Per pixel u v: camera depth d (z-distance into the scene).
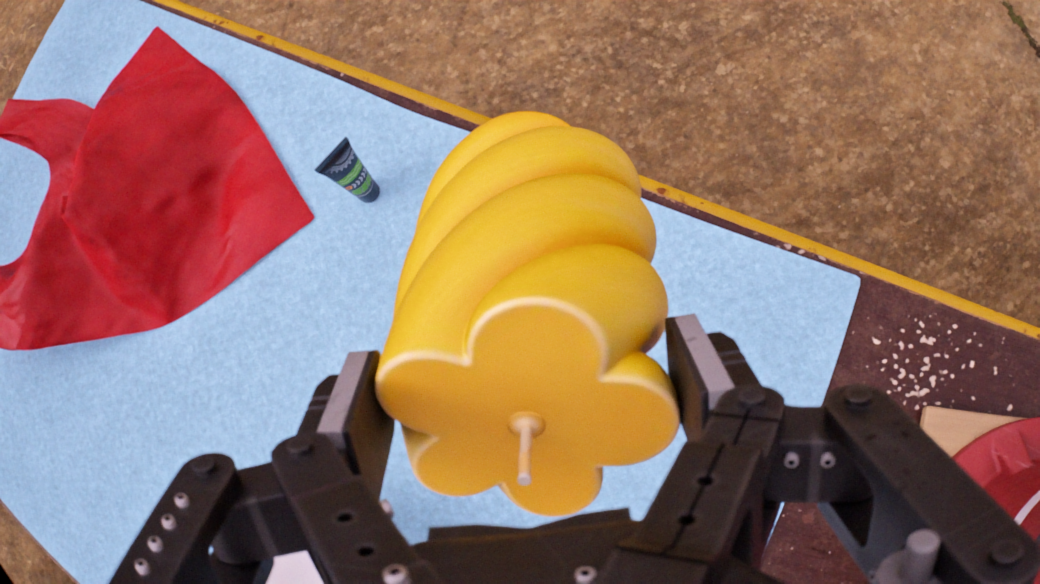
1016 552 0.080
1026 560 0.080
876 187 2.011
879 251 1.952
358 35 2.235
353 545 0.093
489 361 0.152
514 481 0.168
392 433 0.168
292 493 0.112
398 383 0.154
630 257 0.177
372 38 2.229
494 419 0.159
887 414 0.121
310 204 0.546
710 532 0.093
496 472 0.167
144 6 0.618
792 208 2.002
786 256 0.519
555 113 2.120
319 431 0.132
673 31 2.192
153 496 0.471
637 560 0.085
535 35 2.206
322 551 0.091
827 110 2.092
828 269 0.515
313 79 0.581
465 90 2.156
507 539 0.102
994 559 0.081
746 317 0.506
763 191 2.021
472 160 0.207
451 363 0.152
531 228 0.173
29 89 0.591
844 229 1.976
